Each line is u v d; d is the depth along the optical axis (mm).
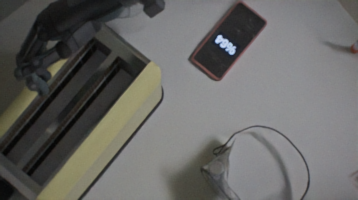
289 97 1823
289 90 1826
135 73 1667
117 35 1635
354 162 1799
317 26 1851
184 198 1783
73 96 1690
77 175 1598
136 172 1792
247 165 1797
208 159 1798
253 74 1831
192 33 1846
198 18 1852
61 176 1584
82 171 1602
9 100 1817
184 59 1836
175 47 1840
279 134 1809
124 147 1782
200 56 1827
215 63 1824
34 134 1676
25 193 1581
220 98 1821
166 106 1817
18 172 1584
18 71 1312
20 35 1842
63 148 1672
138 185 1787
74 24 1316
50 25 1316
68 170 1587
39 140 1594
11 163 1586
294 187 1789
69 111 1605
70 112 1632
